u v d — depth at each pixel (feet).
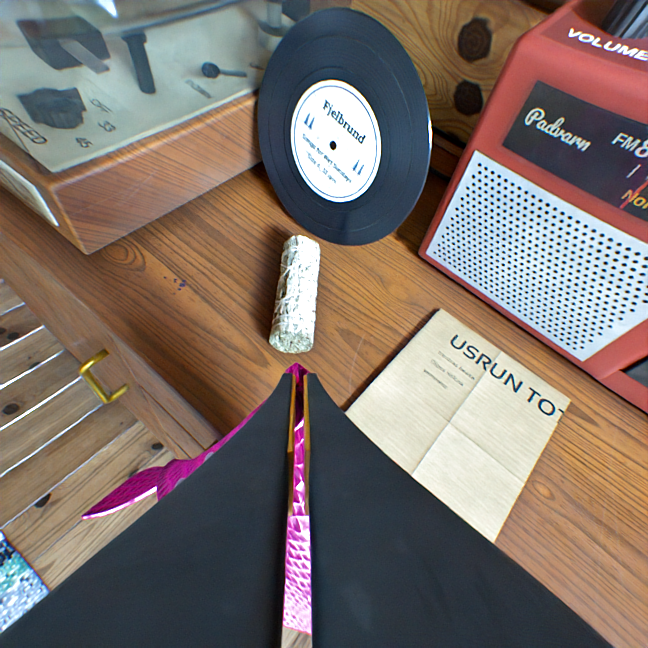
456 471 1.003
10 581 2.800
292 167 1.291
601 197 0.913
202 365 1.078
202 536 0.220
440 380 1.132
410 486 0.267
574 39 0.861
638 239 0.915
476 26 1.491
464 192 1.111
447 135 1.827
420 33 1.614
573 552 0.961
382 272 1.336
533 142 0.937
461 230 1.185
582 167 0.904
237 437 0.329
